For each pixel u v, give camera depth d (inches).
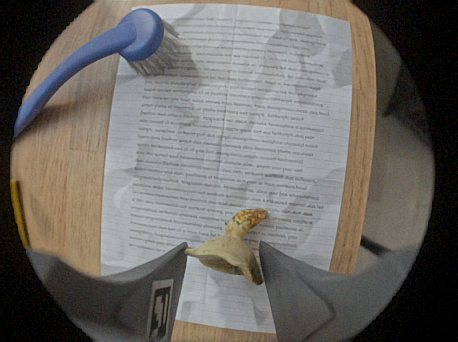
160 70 6.14
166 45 5.47
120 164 6.32
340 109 5.74
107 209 6.40
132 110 6.24
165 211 6.24
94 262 6.52
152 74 6.16
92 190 6.44
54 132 6.53
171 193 6.21
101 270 6.49
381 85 38.75
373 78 5.62
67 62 4.84
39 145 6.61
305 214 5.90
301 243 5.93
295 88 5.83
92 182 6.43
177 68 6.10
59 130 6.51
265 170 5.96
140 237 6.33
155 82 6.16
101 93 6.34
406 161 38.70
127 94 6.25
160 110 6.17
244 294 6.11
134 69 6.21
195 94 6.07
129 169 6.30
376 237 39.69
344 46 5.66
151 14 4.62
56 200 6.59
